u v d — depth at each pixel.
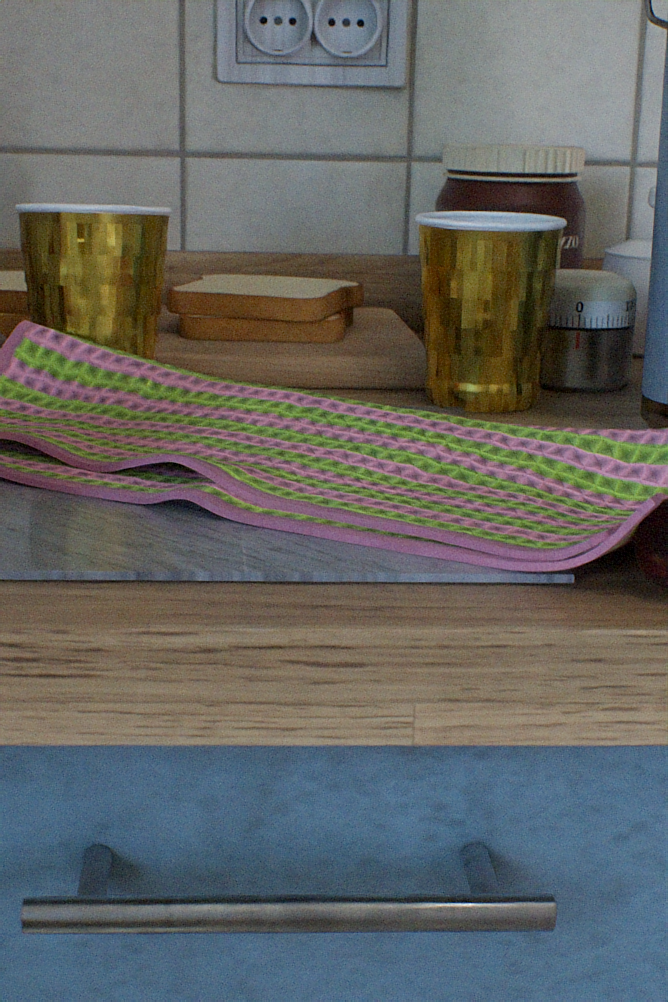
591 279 0.833
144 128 1.020
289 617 0.470
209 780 0.514
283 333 0.868
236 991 0.535
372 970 0.536
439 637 0.463
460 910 0.484
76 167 1.024
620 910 0.535
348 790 0.518
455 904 0.484
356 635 0.461
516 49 1.020
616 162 1.045
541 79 1.025
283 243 1.044
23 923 0.475
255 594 0.491
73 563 0.506
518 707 0.470
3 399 0.720
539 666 0.467
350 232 1.045
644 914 0.536
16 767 0.509
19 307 0.859
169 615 0.469
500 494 0.583
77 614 0.468
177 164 1.028
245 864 0.523
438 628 0.464
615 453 0.603
